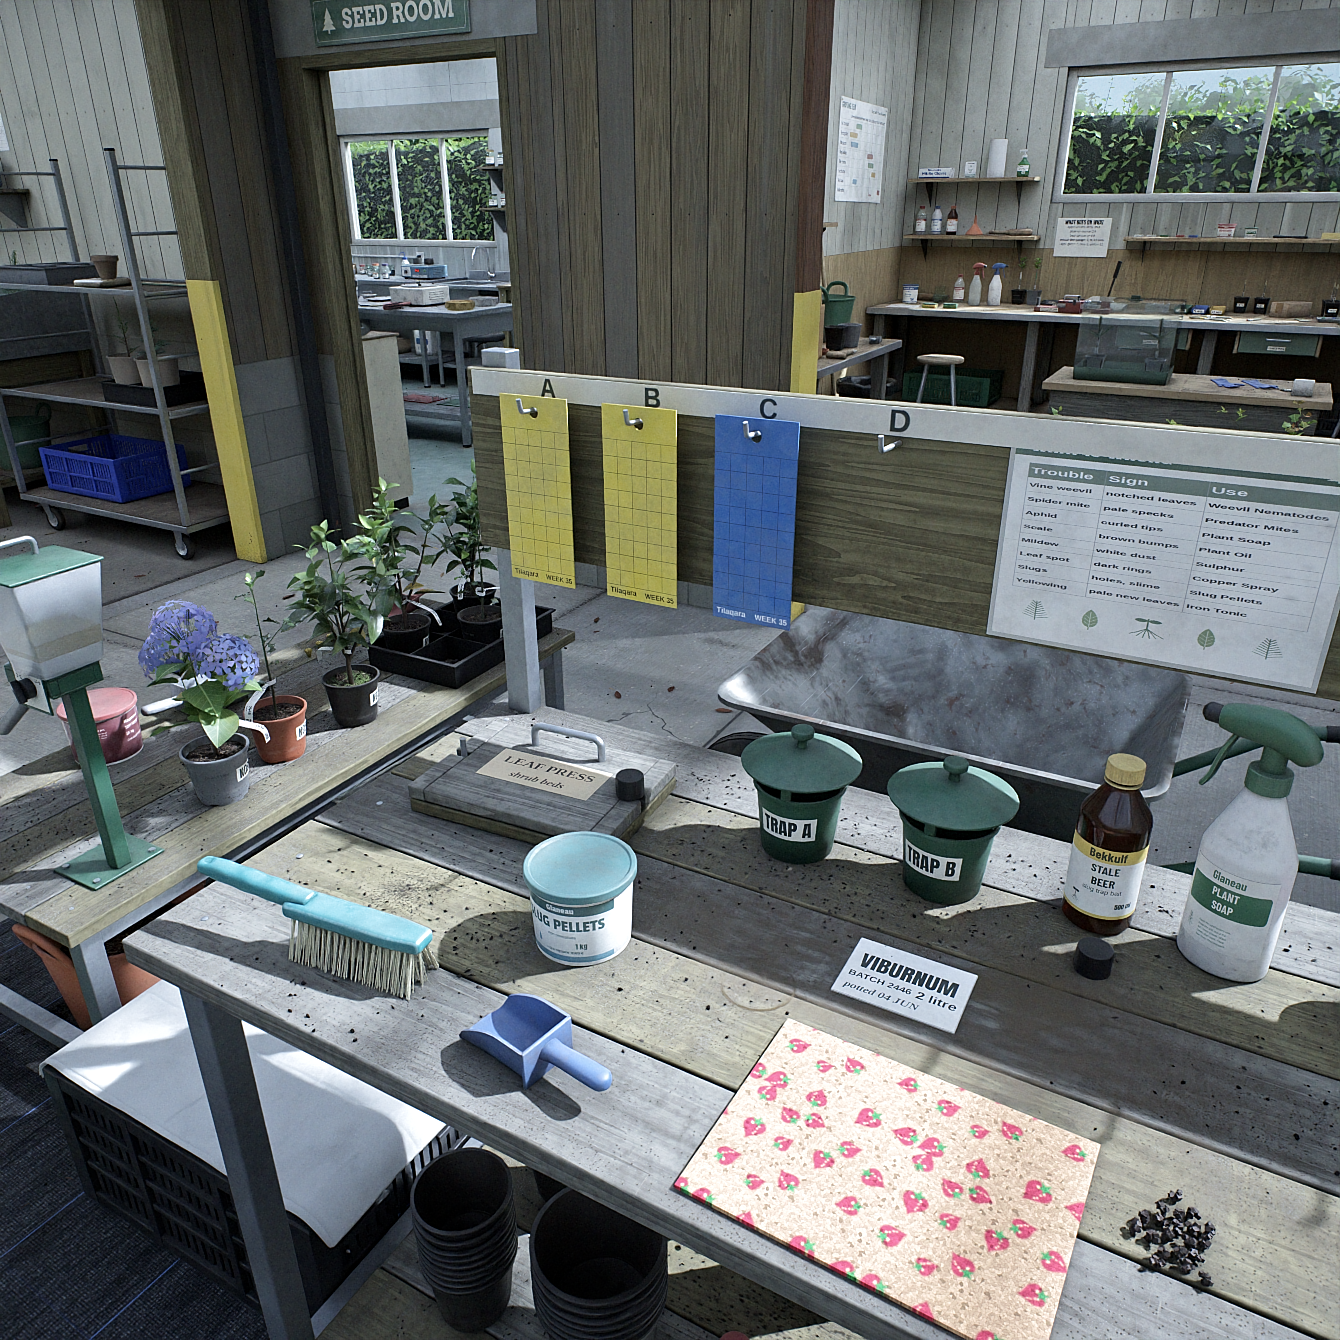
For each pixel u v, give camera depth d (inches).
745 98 136.69
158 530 211.44
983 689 95.11
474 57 158.11
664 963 40.82
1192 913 40.11
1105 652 42.00
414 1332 54.45
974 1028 37.52
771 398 45.05
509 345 343.94
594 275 157.19
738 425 44.82
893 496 44.04
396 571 88.95
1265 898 37.84
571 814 47.96
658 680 144.27
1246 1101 34.43
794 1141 32.86
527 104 152.30
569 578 52.56
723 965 40.69
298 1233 55.49
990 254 285.81
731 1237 30.05
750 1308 55.50
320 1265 56.21
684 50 138.29
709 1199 30.98
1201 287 264.47
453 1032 37.52
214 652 73.65
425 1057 36.44
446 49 155.38
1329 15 233.29
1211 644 39.88
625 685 142.86
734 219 143.38
